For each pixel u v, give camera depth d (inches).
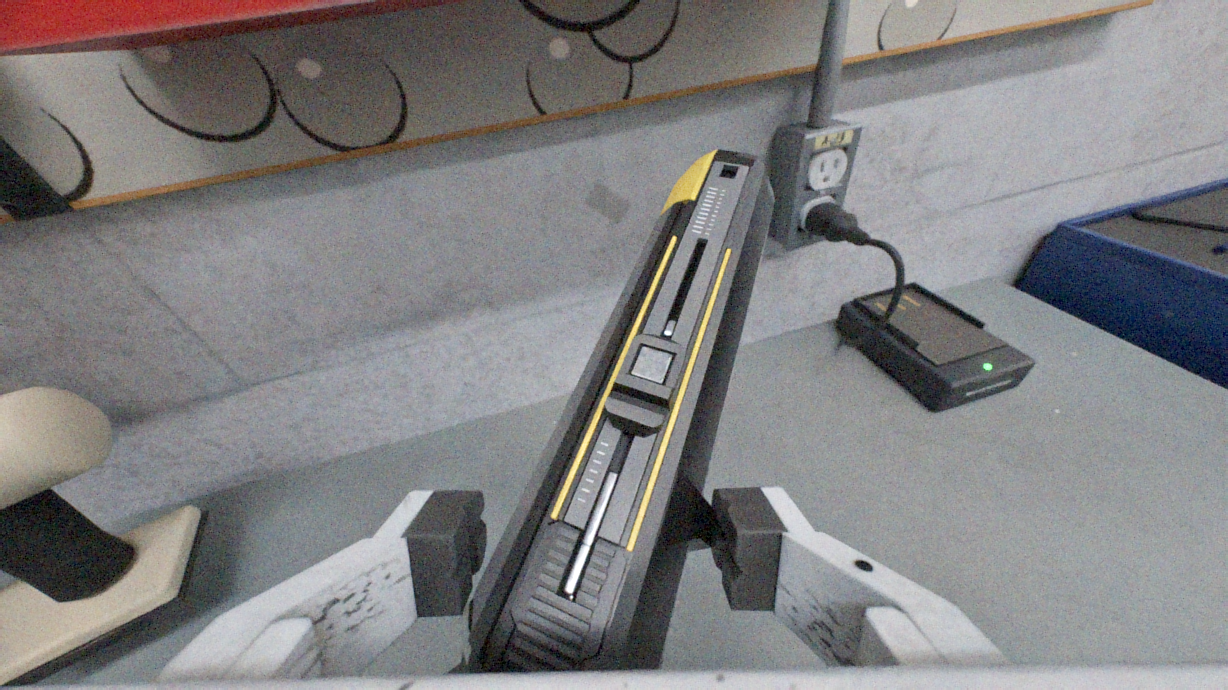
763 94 13.26
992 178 17.97
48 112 8.80
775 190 14.87
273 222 11.86
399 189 12.19
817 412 16.51
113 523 16.55
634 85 11.36
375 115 10.27
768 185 5.30
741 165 5.15
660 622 2.98
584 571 3.07
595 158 13.11
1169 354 17.67
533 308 15.89
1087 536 11.95
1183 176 21.26
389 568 2.73
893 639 2.04
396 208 12.48
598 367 3.87
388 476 16.66
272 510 16.08
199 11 6.12
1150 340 18.12
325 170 11.43
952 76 14.59
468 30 9.75
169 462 15.83
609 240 14.98
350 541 14.66
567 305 16.21
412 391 16.79
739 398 17.57
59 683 12.30
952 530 12.51
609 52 10.75
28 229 10.56
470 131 11.02
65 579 10.68
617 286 16.28
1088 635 10.27
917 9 12.10
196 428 15.25
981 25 12.88
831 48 11.84
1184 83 17.55
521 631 2.66
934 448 14.67
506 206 13.29
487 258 14.18
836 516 13.25
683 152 13.73
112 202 10.00
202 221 11.41
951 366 15.38
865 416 16.08
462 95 10.49
